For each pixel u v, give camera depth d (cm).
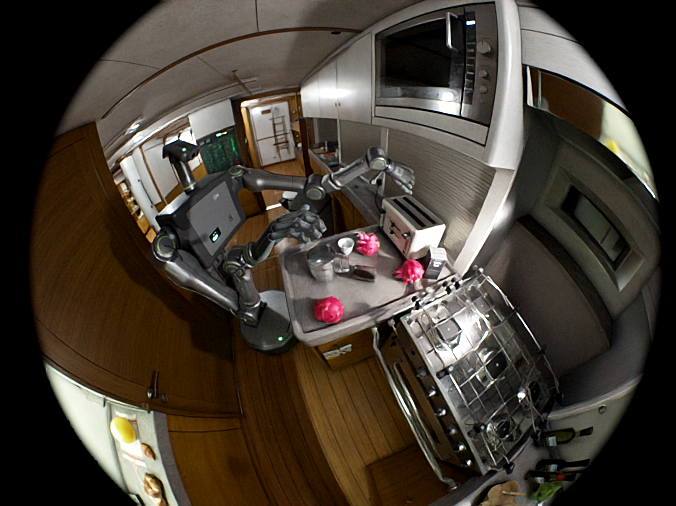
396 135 87.5
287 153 498.0
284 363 135.2
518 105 19.1
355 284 80.1
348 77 70.9
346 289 78.4
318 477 67.3
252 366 130.9
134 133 61.3
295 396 116.0
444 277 80.5
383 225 97.0
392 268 85.6
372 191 139.2
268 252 40.2
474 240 63.2
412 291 76.3
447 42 17.1
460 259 74.0
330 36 44.4
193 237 52.4
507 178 40.0
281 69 93.1
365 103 70.0
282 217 39.3
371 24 31.5
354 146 143.4
